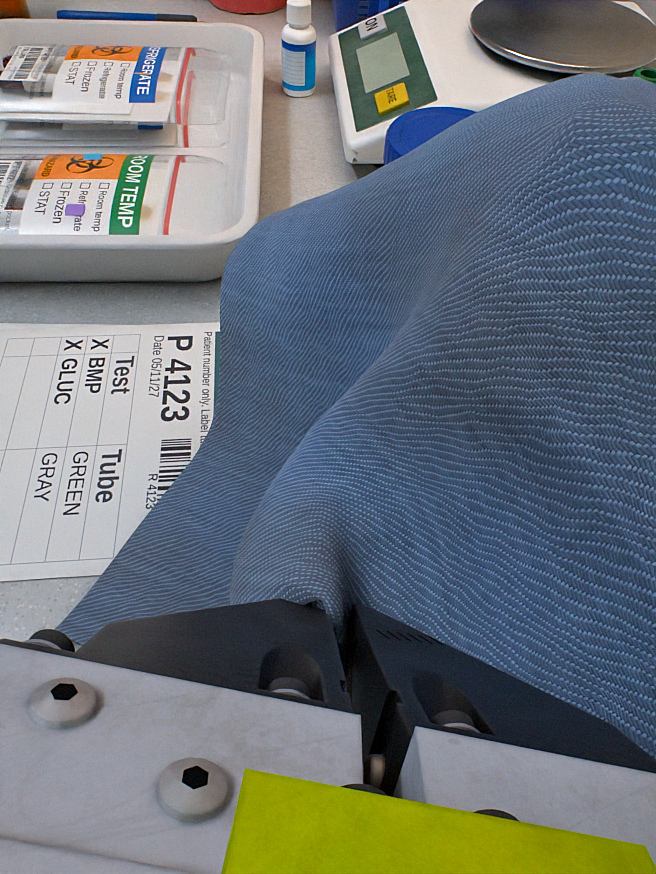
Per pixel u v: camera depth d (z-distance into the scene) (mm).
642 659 99
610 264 97
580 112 104
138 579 248
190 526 263
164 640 82
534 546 113
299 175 426
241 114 466
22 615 241
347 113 426
